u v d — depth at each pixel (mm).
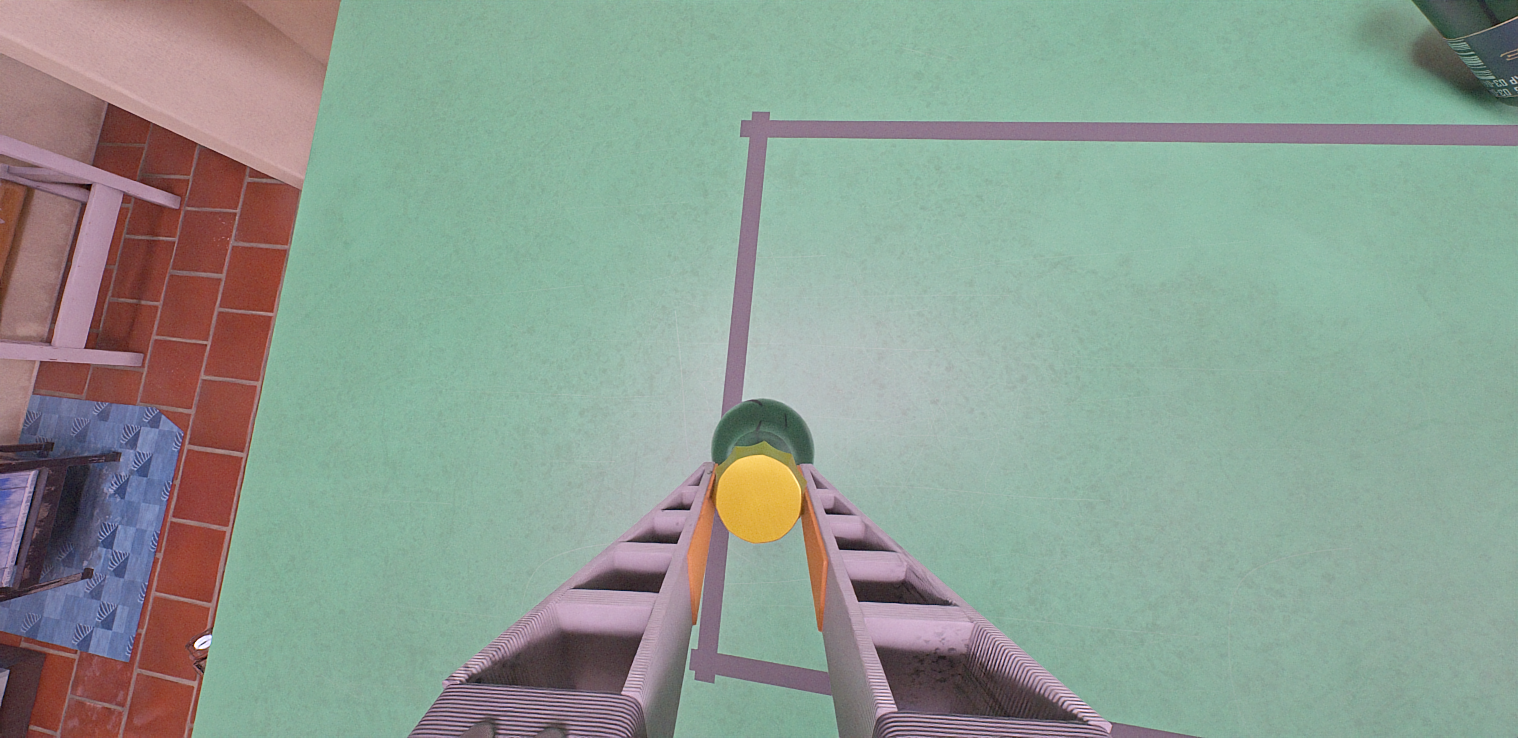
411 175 334
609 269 305
